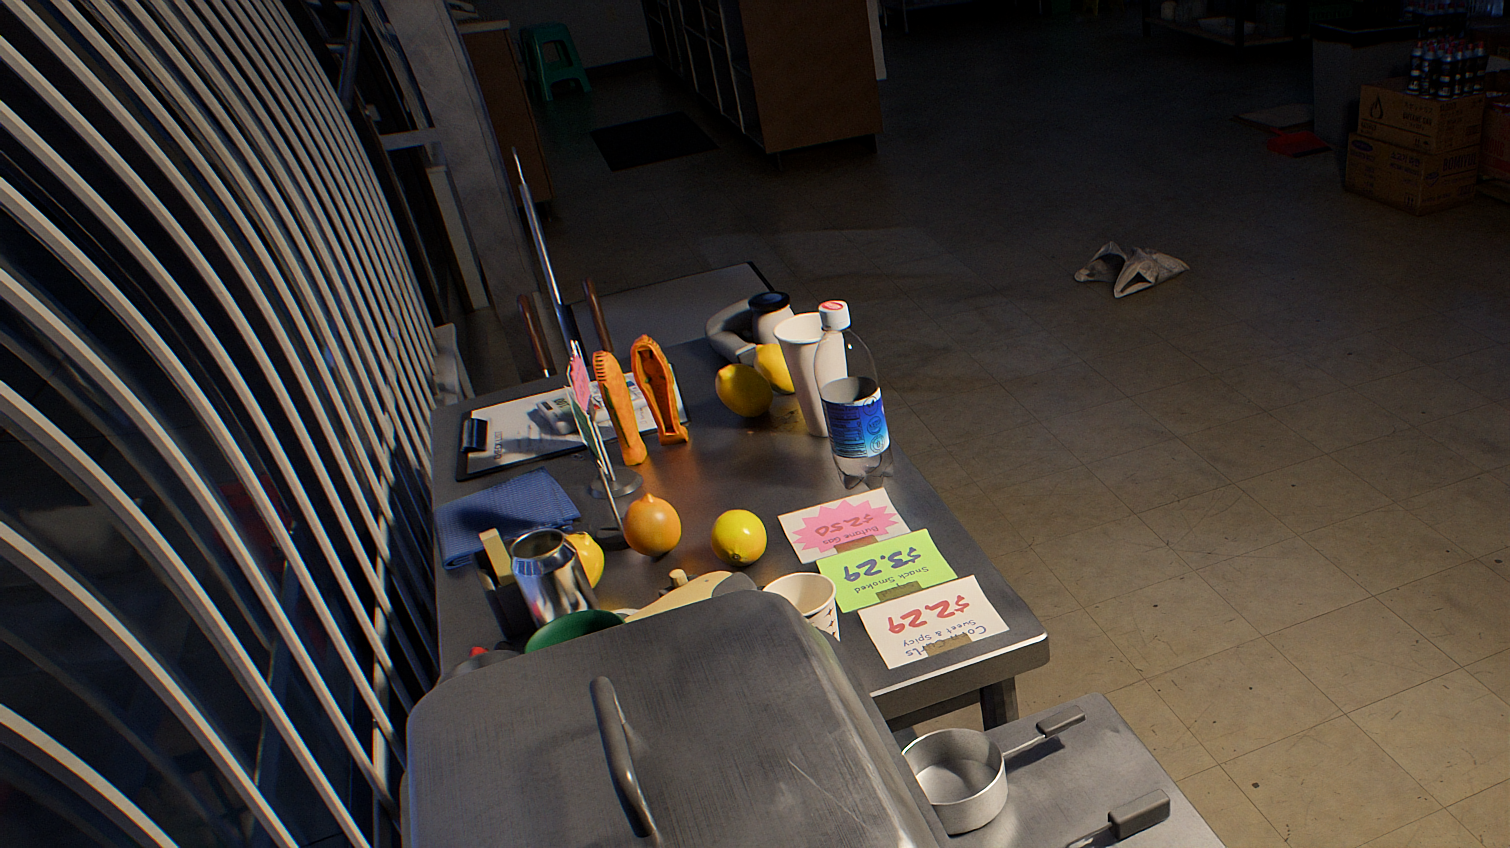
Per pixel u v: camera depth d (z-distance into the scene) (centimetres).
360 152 233.0
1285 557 274.8
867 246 459.7
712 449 147.1
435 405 231.9
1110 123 594.7
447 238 410.5
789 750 64.0
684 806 60.9
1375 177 471.9
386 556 142.3
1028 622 115.5
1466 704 231.0
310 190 164.8
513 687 69.4
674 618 74.3
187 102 128.0
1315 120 551.7
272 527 99.5
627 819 60.3
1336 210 470.5
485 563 119.9
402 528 187.1
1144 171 523.6
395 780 138.9
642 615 111.9
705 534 131.1
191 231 125.2
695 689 68.5
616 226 503.5
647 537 123.2
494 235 260.9
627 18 783.1
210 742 71.4
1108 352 370.2
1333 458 310.7
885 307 408.0
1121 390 348.5
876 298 415.1
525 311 198.0
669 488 139.7
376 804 107.2
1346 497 294.8
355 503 149.9
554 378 167.6
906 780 70.3
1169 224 464.3
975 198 502.6
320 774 89.8
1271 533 283.2
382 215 231.3
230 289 129.2
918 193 512.5
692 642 72.2
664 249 472.3
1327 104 539.0
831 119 549.2
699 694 68.2
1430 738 223.7
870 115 556.8
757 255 458.4
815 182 535.6
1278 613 257.5
